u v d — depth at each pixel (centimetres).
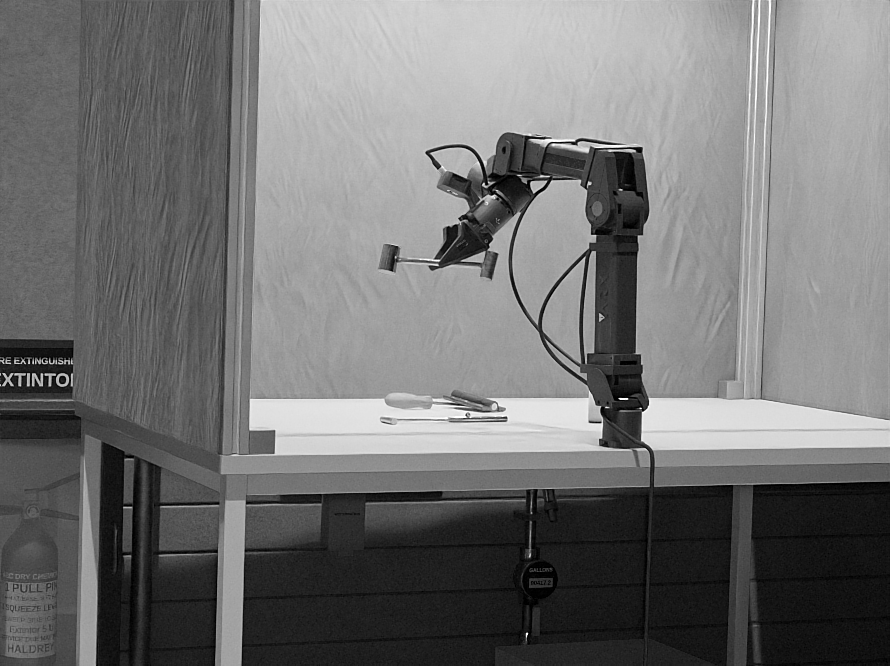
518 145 340.1
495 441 328.0
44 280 411.0
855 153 402.5
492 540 449.9
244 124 295.9
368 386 403.0
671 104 425.1
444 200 406.9
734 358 434.5
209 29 302.4
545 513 454.0
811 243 415.5
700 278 430.1
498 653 365.9
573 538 456.7
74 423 397.8
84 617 379.3
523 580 440.7
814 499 477.9
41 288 410.9
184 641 426.8
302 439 321.7
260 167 391.9
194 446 309.2
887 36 392.7
